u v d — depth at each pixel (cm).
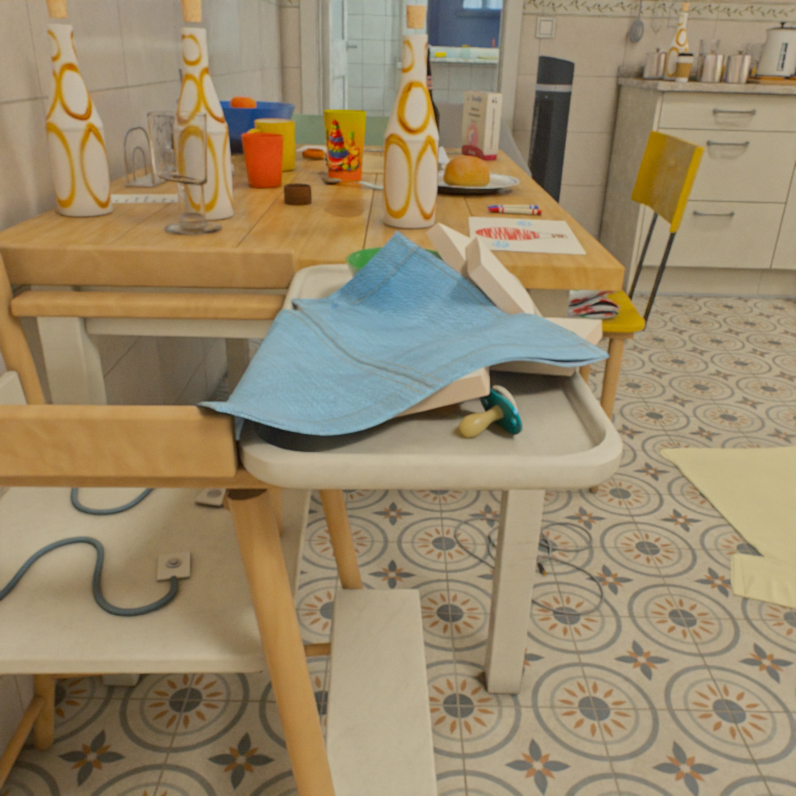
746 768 114.5
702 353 276.5
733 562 161.1
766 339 292.4
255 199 124.8
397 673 84.8
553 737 118.7
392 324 67.6
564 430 50.1
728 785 111.7
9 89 105.7
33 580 64.2
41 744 111.9
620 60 350.4
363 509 176.3
